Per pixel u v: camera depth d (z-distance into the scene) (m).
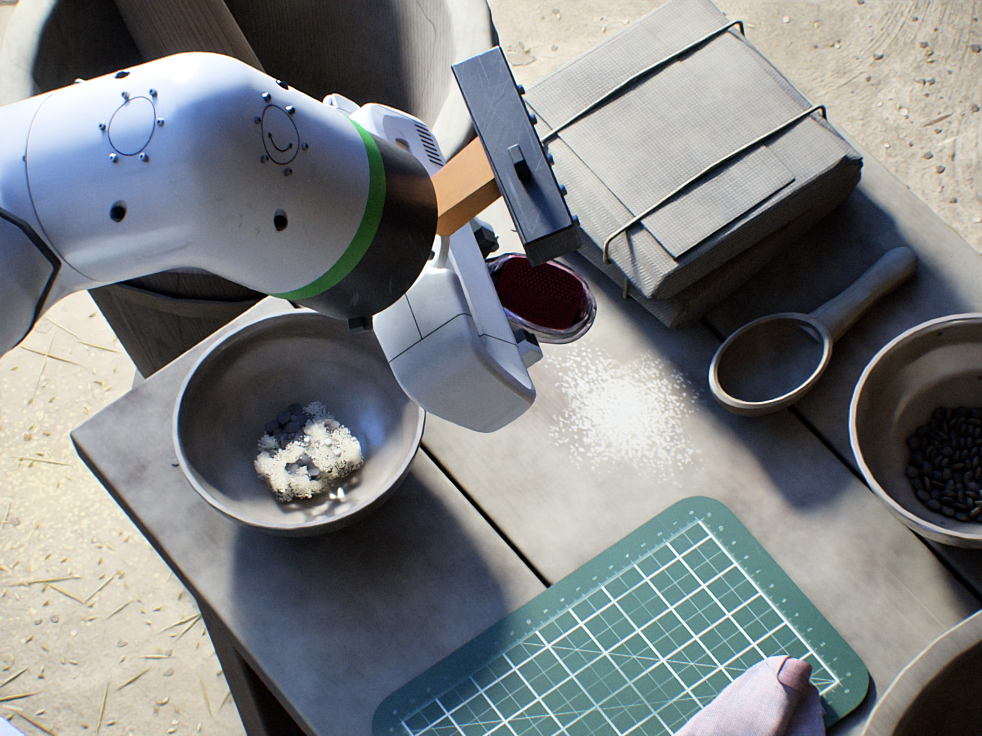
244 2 2.232
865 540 1.791
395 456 1.821
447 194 1.543
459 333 1.529
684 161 1.866
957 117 2.682
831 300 1.863
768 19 2.761
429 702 1.756
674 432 1.843
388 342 1.555
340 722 1.758
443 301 1.540
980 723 1.663
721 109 1.885
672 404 1.854
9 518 2.547
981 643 1.640
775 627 1.761
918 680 1.630
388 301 1.525
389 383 1.836
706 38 1.915
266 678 1.787
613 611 1.777
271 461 1.816
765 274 1.900
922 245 1.901
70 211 1.427
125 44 2.202
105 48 2.186
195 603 2.487
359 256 1.482
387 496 1.773
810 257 1.904
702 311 1.872
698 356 1.871
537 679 1.757
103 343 2.635
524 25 2.784
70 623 2.487
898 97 2.700
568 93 1.903
